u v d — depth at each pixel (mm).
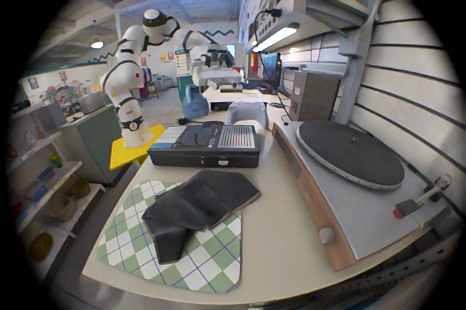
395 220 120
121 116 503
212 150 275
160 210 184
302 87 442
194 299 114
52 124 712
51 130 730
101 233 159
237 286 130
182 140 319
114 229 168
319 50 541
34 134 576
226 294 122
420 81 165
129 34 384
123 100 476
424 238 161
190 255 156
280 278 136
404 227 109
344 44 304
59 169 798
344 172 185
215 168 306
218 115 595
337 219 138
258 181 275
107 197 1167
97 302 434
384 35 217
